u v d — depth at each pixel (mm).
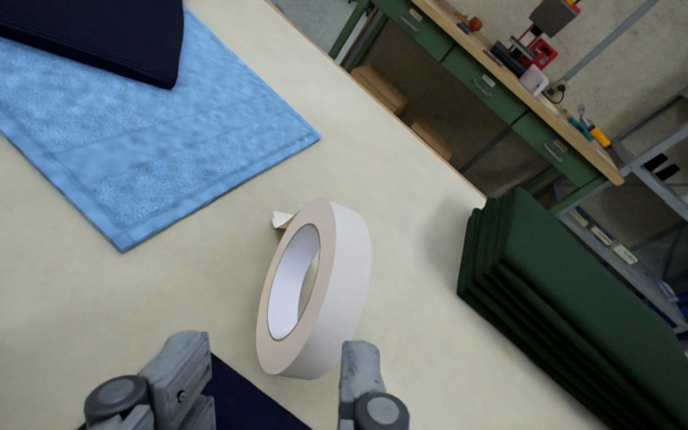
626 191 2115
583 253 403
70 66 243
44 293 161
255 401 181
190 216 229
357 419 90
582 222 1993
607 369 295
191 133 269
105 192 203
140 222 203
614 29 1800
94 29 261
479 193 528
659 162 1716
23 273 162
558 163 1654
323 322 144
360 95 504
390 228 344
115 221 196
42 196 186
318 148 360
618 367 300
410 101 2383
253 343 201
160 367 106
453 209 446
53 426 137
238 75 353
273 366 164
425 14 1591
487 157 2350
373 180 381
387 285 292
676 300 2043
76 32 249
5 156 188
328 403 204
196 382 119
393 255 321
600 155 1623
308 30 3001
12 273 159
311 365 153
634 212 2150
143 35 290
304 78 439
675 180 1992
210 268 214
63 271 171
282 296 210
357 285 151
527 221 357
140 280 188
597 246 1940
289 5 3119
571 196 1699
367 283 154
